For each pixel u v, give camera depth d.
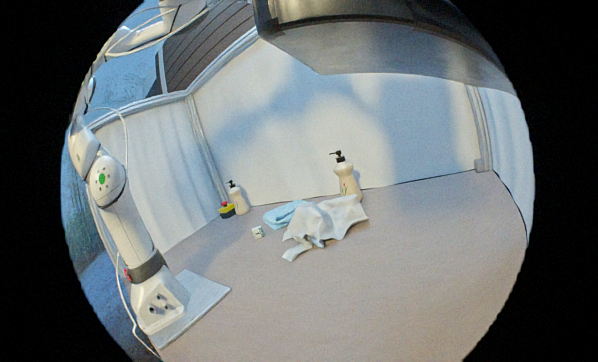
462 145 0.500
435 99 0.500
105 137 0.595
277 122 0.843
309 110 0.749
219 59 0.812
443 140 0.536
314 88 0.710
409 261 0.319
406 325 0.196
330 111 0.716
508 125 0.201
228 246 0.688
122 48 0.177
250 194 1.078
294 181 0.903
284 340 0.251
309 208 0.554
